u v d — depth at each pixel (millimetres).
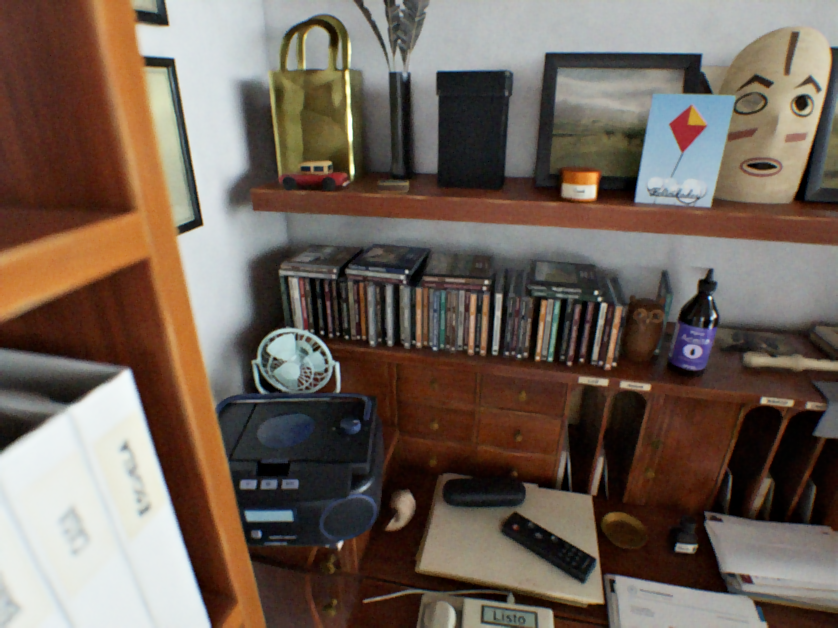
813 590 742
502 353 915
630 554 850
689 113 707
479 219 808
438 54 955
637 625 714
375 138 1053
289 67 1032
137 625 358
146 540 362
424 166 1054
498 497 884
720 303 1027
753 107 840
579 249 1050
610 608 746
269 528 683
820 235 697
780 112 715
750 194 784
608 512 939
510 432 954
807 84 701
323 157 926
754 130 746
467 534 848
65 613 297
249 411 811
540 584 758
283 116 903
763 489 886
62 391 358
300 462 699
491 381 916
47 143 309
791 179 772
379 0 938
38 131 307
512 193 841
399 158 966
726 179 796
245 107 974
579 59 832
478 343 906
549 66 844
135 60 295
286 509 665
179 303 359
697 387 805
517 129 979
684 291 1034
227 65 902
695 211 725
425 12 929
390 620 744
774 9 800
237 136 958
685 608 736
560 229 1042
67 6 268
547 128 864
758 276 986
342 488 671
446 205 811
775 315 1009
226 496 444
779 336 971
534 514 888
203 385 397
